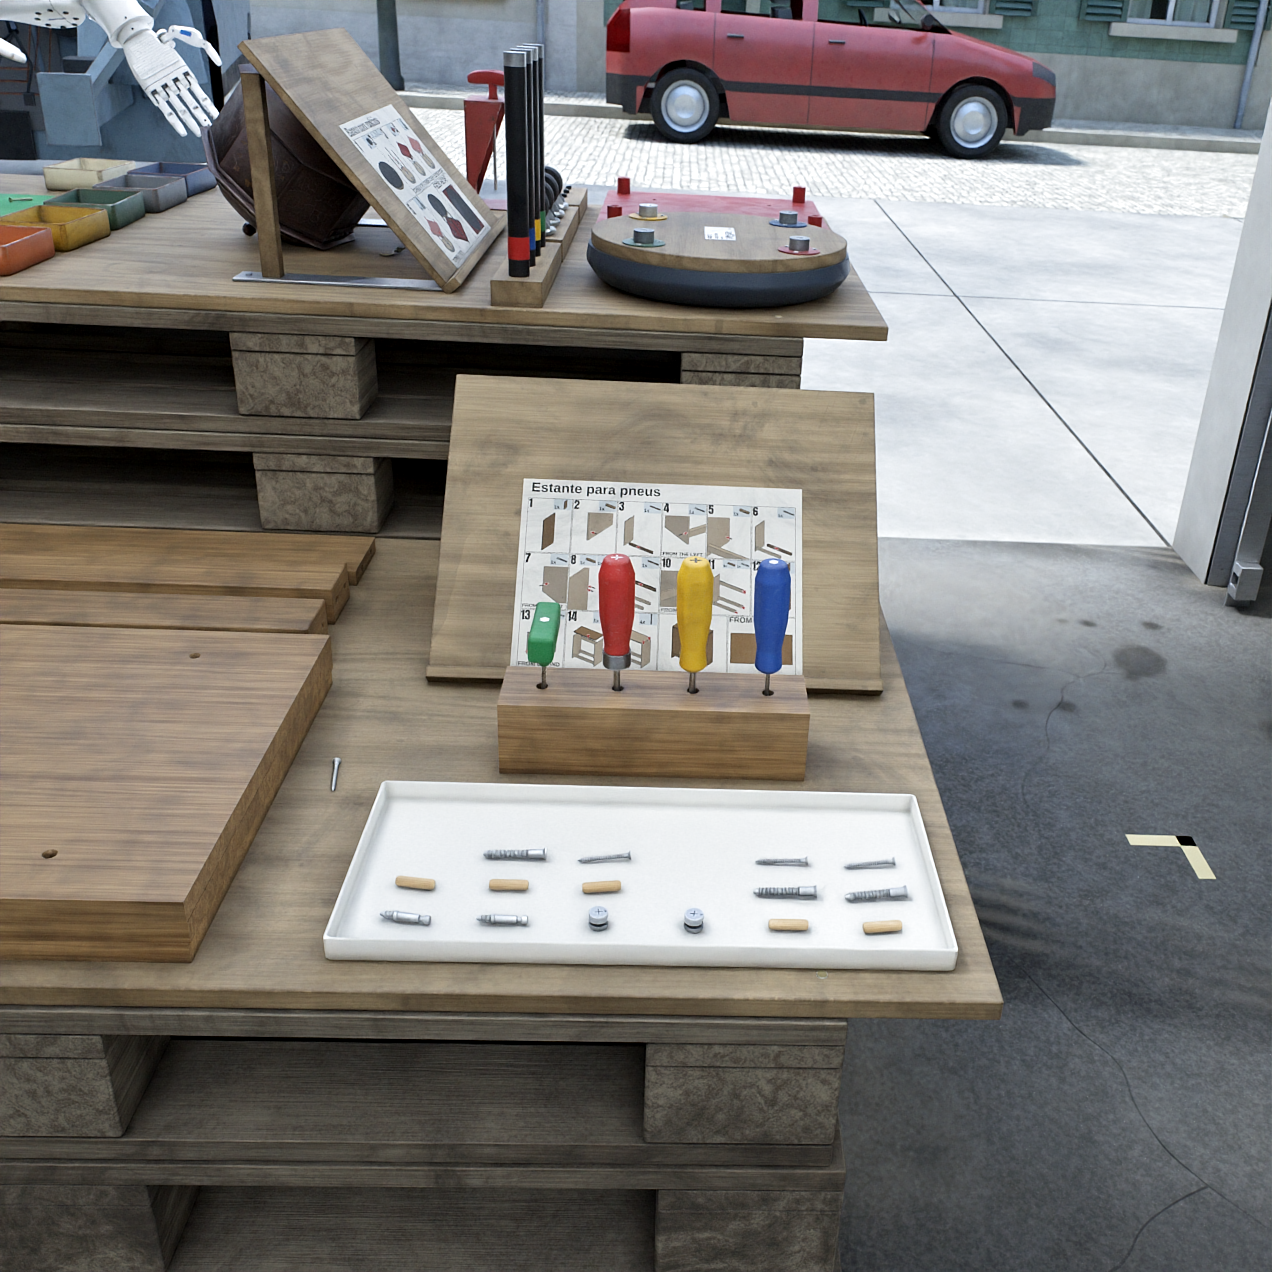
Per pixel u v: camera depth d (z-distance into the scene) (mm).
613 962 919
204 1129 943
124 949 892
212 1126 946
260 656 1189
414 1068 1006
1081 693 2259
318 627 1303
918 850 1060
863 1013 909
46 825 944
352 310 1469
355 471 1545
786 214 1703
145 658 1174
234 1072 993
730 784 1138
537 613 1117
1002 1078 1442
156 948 893
